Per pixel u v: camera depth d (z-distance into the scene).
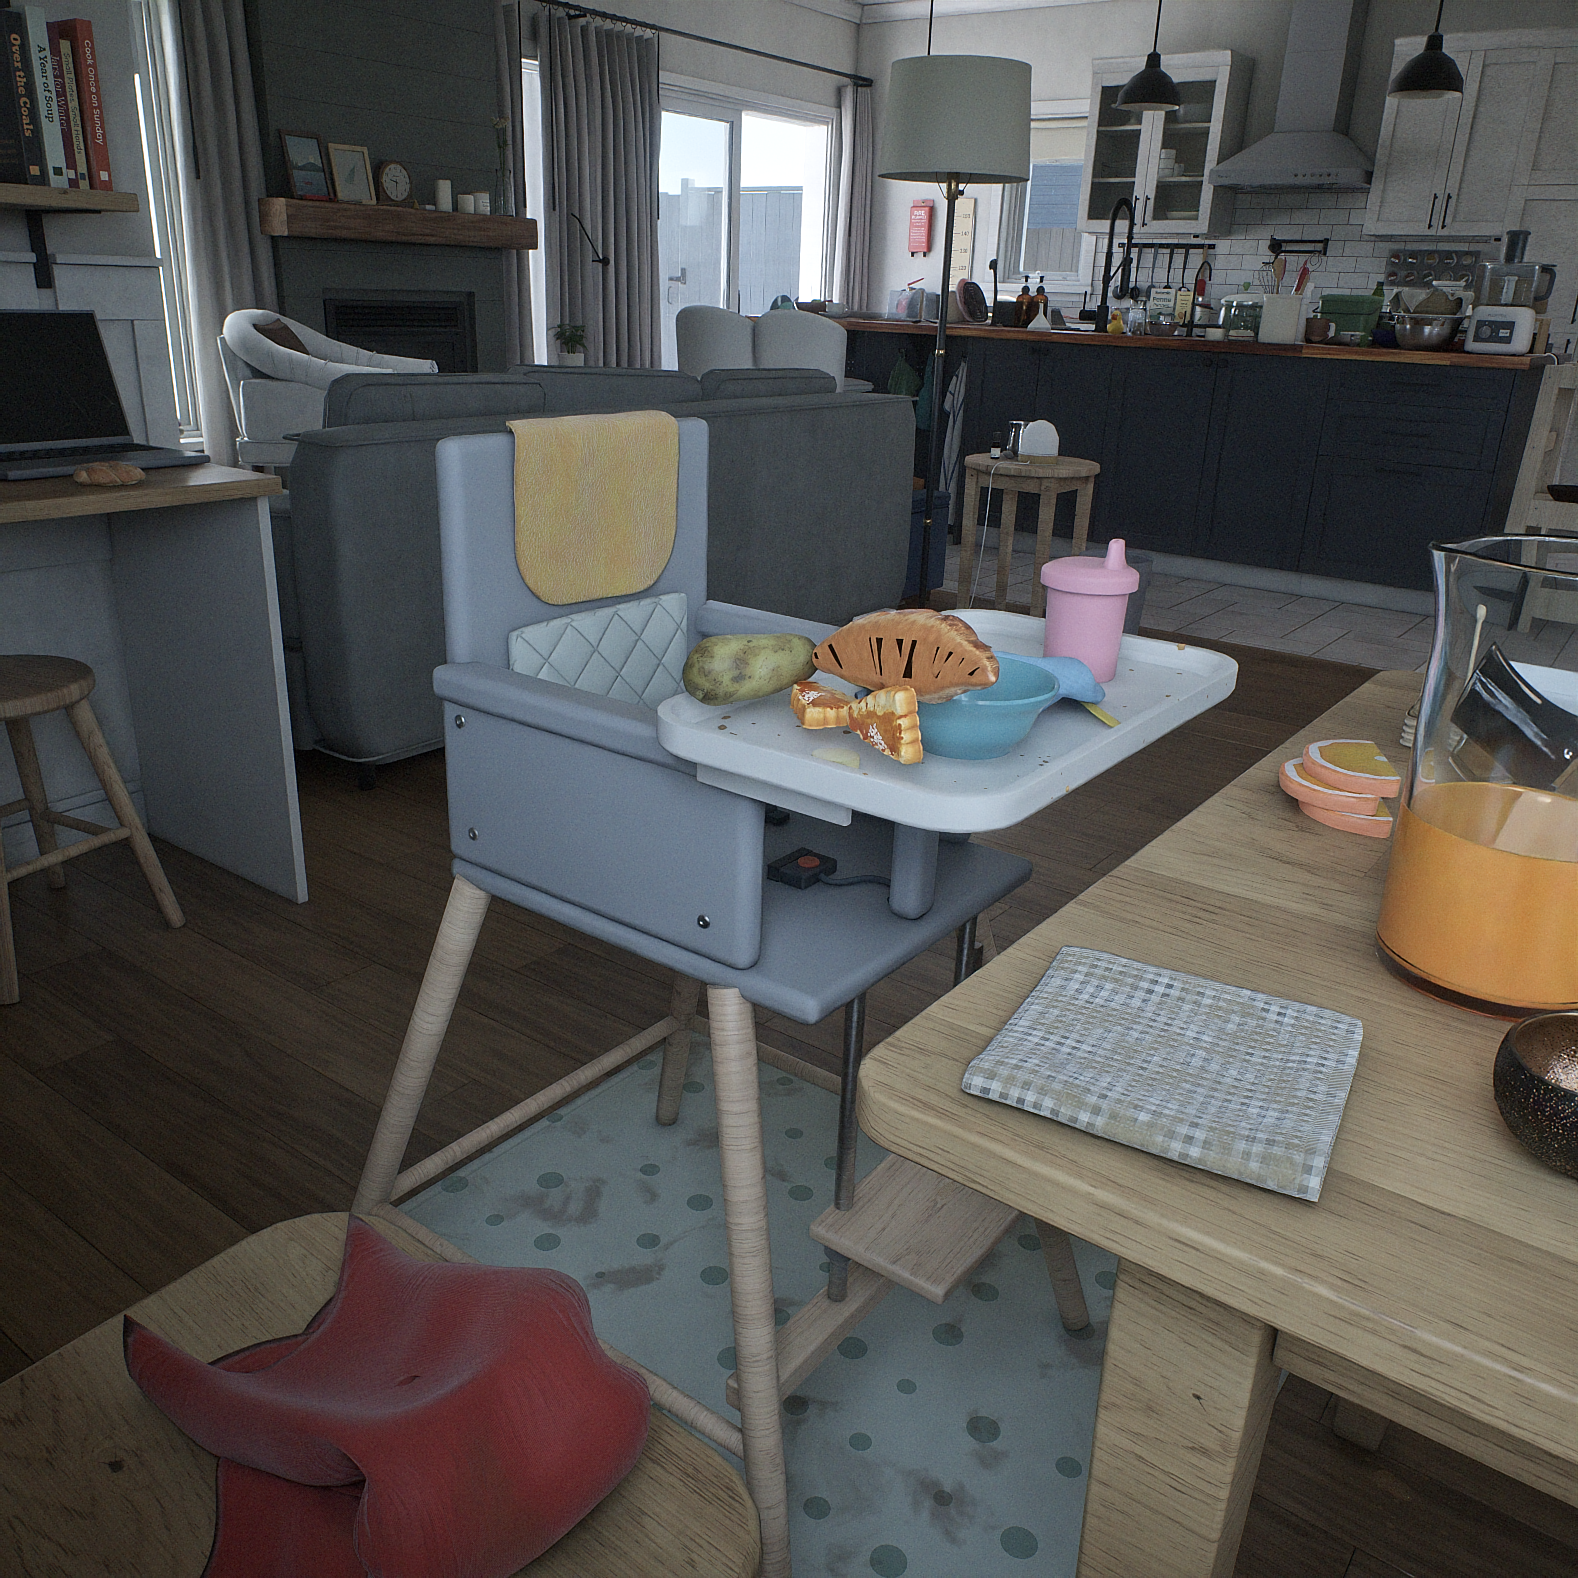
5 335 2.163
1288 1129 0.509
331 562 2.684
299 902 2.386
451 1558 0.597
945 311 3.475
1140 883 0.760
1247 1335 0.559
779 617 1.332
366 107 5.668
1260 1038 0.583
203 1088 1.843
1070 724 0.993
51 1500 0.690
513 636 1.159
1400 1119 0.548
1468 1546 1.231
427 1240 1.268
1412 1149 0.529
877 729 0.852
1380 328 4.996
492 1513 0.620
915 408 6.193
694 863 1.008
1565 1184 0.511
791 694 1.040
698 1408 1.088
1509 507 4.959
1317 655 4.349
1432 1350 0.434
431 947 2.251
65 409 2.231
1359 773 0.846
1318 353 4.864
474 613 1.129
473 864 1.184
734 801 0.967
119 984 2.099
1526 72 6.190
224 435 5.630
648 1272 1.530
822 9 8.109
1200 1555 0.606
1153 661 1.169
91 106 2.081
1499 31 6.180
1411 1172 0.515
